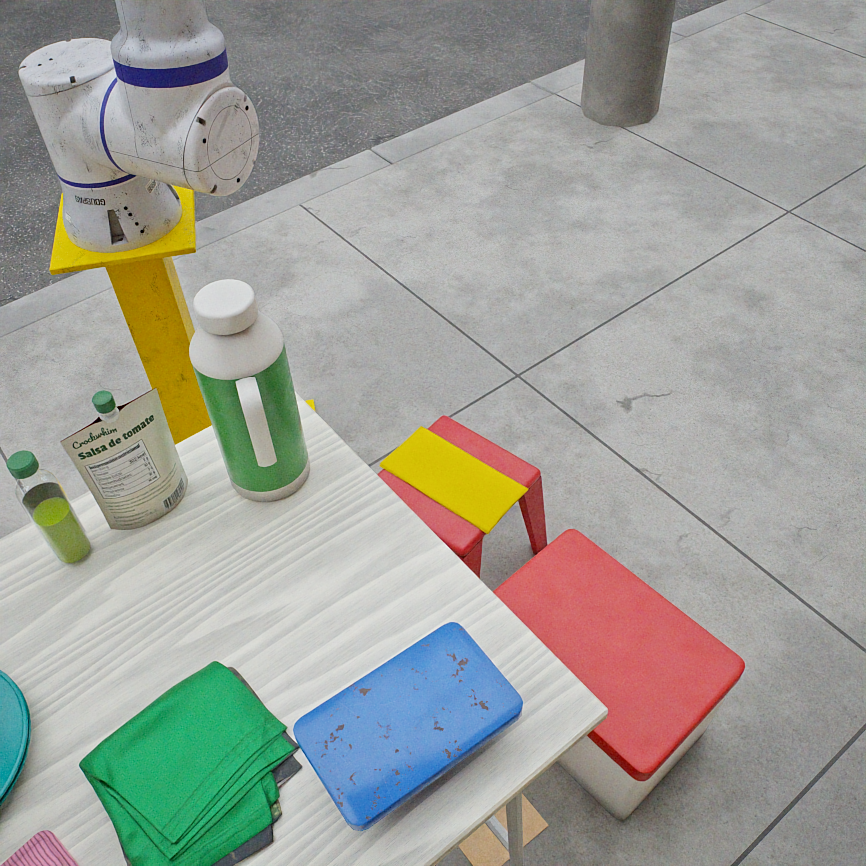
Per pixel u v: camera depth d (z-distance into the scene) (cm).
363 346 239.6
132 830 74.8
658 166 297.8
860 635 174.4
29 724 81.8
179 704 82.2
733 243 266.1
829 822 150.0
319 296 255.3
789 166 295.2
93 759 78.4
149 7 109.2
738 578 184.6
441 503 165.8
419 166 303.1
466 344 238.6
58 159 131.9
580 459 208.9
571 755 150.9
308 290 257.5
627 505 199.0
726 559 188.0
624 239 269.4
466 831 76.1
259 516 100.6
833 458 206.3
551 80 344.4
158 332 160.6
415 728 76.9
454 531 161.6
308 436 109.0
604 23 294.4
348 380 230.5
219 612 92.1
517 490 167.3
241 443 94.0
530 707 83.6
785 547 189.6
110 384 232.9
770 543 190.4
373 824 72.8
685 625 147.8
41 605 93.4
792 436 211.5
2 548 98.8
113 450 92.3
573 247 267.4
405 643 88.8
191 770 78.2
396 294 254.7
